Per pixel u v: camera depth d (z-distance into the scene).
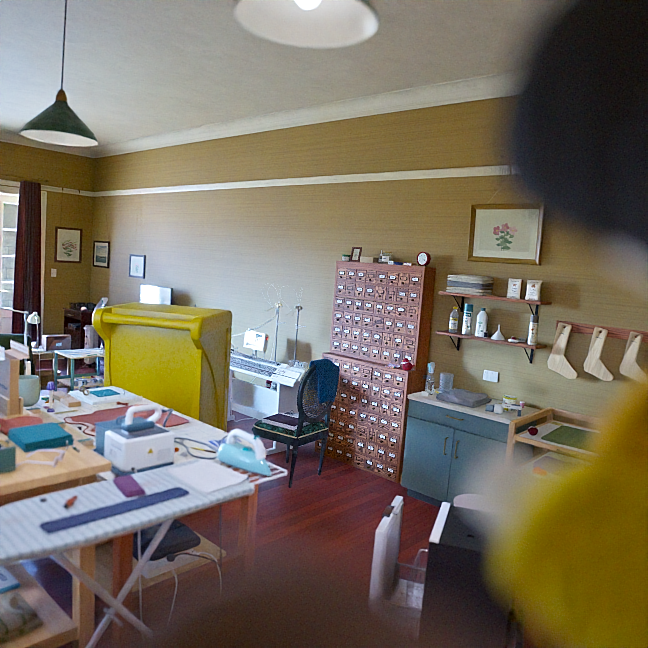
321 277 5.508
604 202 0.205
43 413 3.079
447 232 4.567
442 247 4.602
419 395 4.268
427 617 0.118
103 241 8.436
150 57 4.300
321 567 0.119
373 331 4.876
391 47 3.771
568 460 0.252
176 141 7.092
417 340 4.580
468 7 3.099
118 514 1.812
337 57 4.035
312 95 5.019
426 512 4.095
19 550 1.548
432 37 3.551
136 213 7.817
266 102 5.353
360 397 4.863
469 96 4.383
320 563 0.121
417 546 3.575
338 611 0.105
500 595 2.369
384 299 4.789
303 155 5.628
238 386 5.888
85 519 1.751
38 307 8.186
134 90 5.236
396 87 4.614
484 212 4.319
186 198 6.999
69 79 5.002
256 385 5.685
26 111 6.338
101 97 5.553
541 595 0.229
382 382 4.703
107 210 8.381
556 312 3.995
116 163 8.169
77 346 8.214
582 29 0.199
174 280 7.221
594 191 0.205
